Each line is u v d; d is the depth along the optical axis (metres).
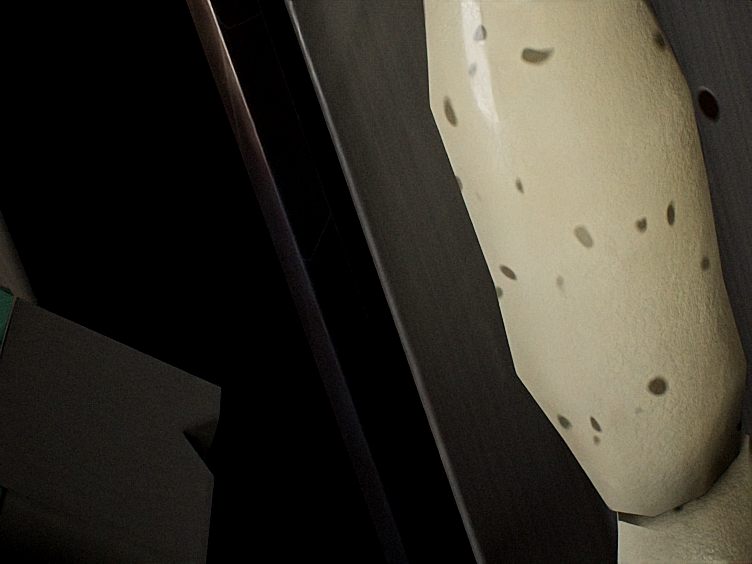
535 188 0.247
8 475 0.086
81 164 0.578
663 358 0.255
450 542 0.637
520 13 0.242
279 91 0.312
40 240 0.573
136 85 0.585
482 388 0.383
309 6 0.355
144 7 0.584
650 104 0.248
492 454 0.386
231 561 0.617
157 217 0.593
